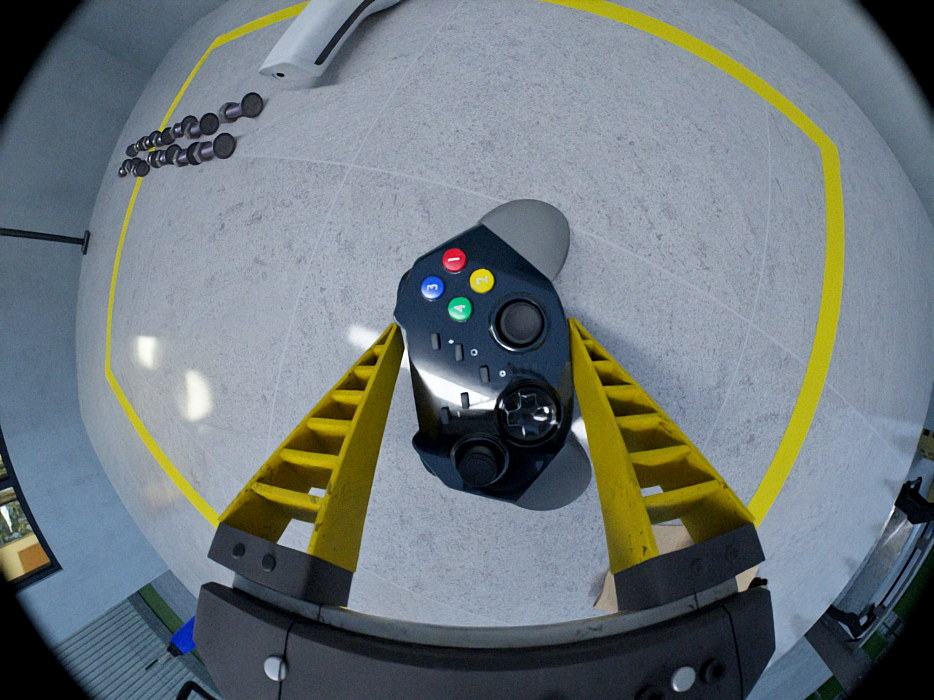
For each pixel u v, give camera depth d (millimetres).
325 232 174
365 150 166
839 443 118
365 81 164
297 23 109
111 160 275
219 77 193
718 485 57
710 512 60
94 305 278
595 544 159
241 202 185
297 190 176
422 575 180
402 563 181
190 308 202
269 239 181
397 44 158
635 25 126
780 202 123
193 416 210
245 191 184
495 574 171
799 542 126
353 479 80
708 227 137
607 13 129
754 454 138
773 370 134
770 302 132
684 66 125
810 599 113
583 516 160
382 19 158
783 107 107
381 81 162
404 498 176
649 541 50
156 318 216
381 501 179
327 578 55
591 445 97
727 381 141
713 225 136
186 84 208
